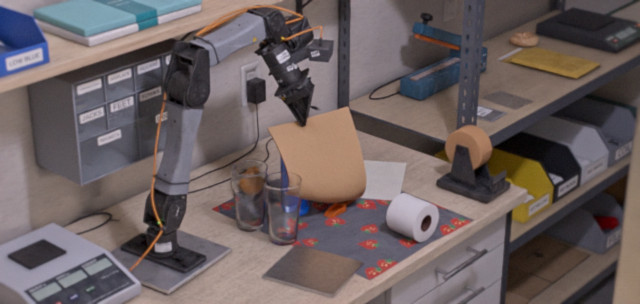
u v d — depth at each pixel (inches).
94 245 95.53
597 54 145.46
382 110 128.83
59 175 102.36
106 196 107.38
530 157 150.06
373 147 119.76
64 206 103.84
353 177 104.73
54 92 94.38
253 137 120.98
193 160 114.97
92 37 89.88
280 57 100.15
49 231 97.72
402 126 124.87
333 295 93.08
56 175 102.10
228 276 96.14
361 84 132.94
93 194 106.08
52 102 95.06
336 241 101.49
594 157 151.66
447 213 106.36
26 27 87.12
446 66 135.17
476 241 108.09
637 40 148.75
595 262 158.48
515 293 150.54
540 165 141.47
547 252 160.32
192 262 96.46
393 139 141.27
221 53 94.72
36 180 100.56
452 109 129.12
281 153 101.30
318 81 126.67
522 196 110.45
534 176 142.03
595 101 159.36
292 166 101.33
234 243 101.23
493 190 108.37
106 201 107.57
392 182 112.22
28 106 97.64
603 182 148.40
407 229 100.27
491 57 144.50
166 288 93.46
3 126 96.29
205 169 114.88
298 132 103.07
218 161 116.58
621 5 178.71
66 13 93.00
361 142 120.90
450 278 106.37
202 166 115.51
